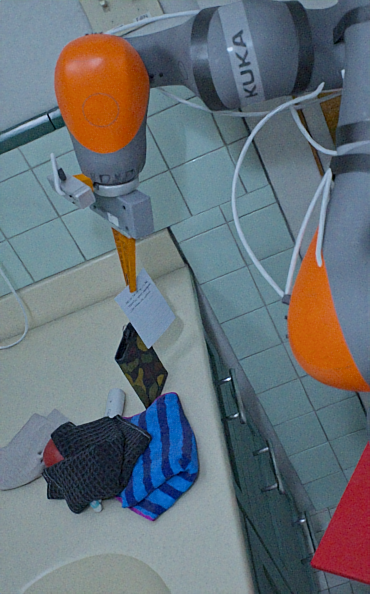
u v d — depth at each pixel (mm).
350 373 1077
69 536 1394
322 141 1674
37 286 1776
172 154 1647
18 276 1771
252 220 1749
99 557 1355
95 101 1216
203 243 1769
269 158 1660
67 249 1745
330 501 2266
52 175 1329
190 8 1502
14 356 1793
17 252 1738
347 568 1312
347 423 2107
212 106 1252
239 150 1656
